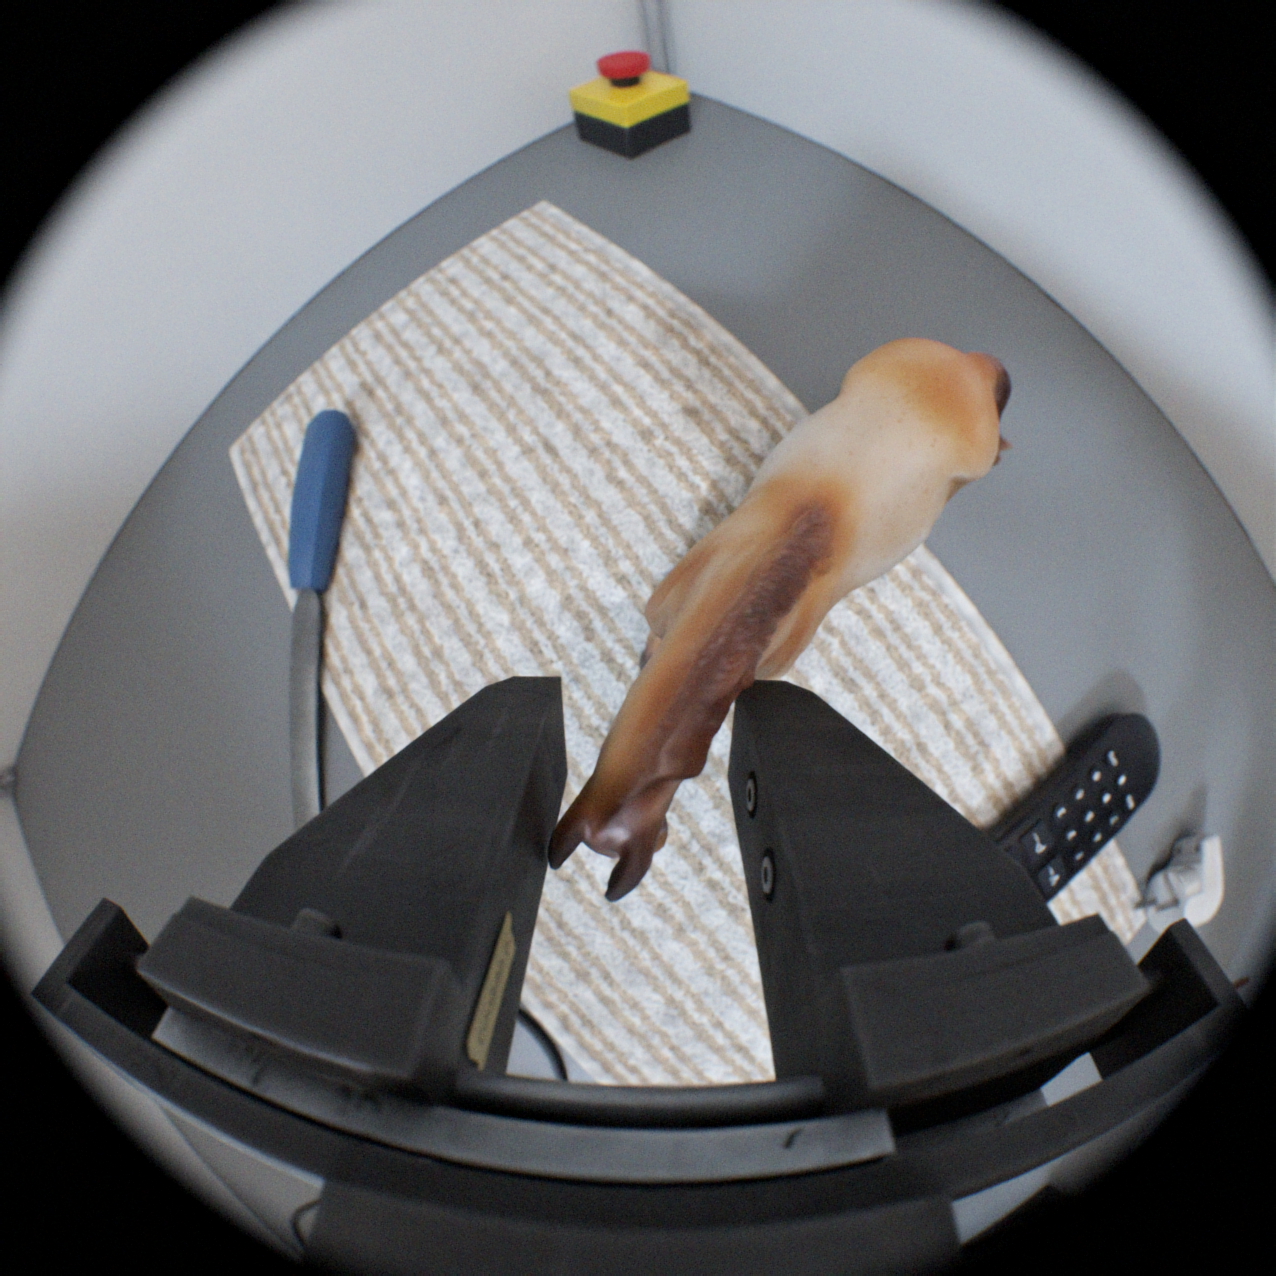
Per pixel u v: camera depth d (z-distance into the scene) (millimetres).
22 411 175
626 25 257
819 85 246
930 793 73
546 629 252
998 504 241
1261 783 184
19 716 295
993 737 219
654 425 264
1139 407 238
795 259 280
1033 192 202
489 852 64
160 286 214
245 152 186
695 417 262
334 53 164
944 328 261
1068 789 191
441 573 264
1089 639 223
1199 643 210
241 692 273
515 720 94
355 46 168
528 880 76
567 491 263
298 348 316
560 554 258
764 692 104
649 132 295
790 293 275
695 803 232
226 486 302
